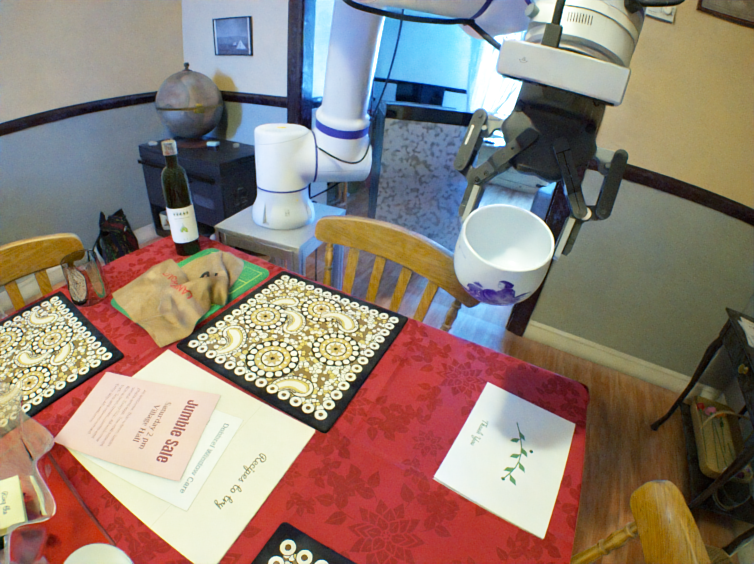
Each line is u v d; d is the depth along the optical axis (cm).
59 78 152.5
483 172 31.3
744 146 103.7
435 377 61.4
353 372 60.3
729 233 119.9
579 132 27.4
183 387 53.8
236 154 196.0
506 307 211.1
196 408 50.6
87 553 26.9
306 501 41.7
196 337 63.5
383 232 89.7
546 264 28.0
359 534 38.8
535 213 261.9
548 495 43.7
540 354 178.0
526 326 187.3
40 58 138.4
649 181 128.9
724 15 86.5
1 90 126.9
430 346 68.0
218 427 48.6
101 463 40.8
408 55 478.7
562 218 152.6
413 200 232.8
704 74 101.5
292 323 69.5
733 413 99.0
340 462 46.7
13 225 156.8
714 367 141.9
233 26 185.9
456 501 43.1
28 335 57.5
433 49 459.5
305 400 54.5
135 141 209.4
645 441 133.3
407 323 73.2
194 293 67.9
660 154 123.5
